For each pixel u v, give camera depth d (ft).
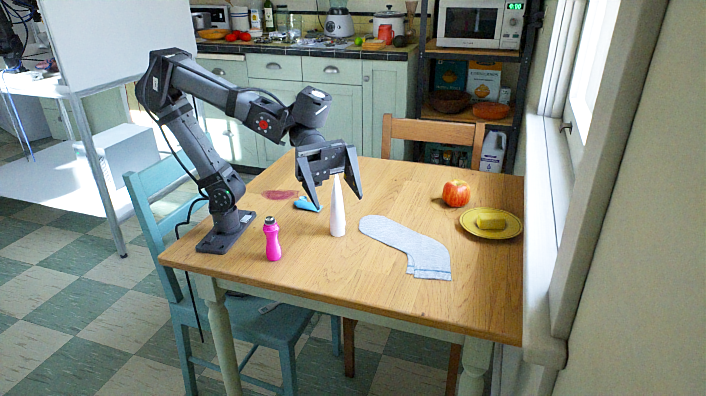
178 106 3.064
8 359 5.571
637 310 1.079
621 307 1.200
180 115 3.063
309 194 2.717
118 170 8.015
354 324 5.102
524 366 2.979
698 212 0.842
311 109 2.818
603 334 1.325
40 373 5.373
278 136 2.932
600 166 1.433
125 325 6.072
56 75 6.646
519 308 2.751
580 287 1.652
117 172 8.000
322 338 5.818
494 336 2.591
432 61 9.520
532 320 1.886
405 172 4.543
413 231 3.535
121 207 7.493
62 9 5.767
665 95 1.111
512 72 9.164
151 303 6.460
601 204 1.487
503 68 9.185
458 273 3.066
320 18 9.920
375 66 7.980
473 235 3.486
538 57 6.680
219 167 3.258
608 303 1.322
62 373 5.369
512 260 3.191
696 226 0.842
